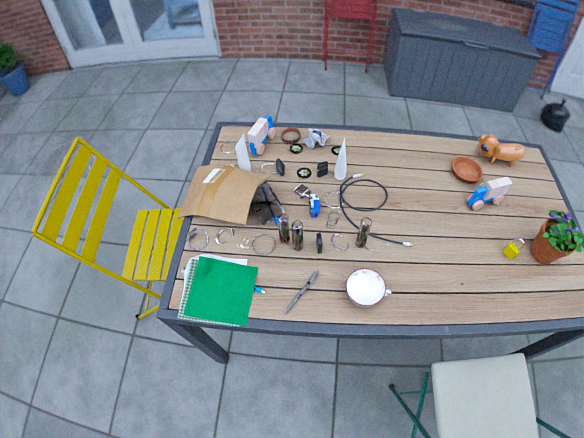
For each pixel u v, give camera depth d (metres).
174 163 2.150
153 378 1.359
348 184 1.073
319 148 1.179
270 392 1.343
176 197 1.979
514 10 2.227
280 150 1.174
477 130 2.360
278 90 2.623
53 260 1.707
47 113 2.606
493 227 0.979
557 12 2.090
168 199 1.971
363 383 1.363
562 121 2.281
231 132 1.235
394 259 0.921
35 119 2.566
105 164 1.140
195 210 0.978
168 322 0.851
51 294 1.579
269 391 1.346
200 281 0.875
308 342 1.479
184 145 2.251
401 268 0.903
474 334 0.789
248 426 1.253
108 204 1.110
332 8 2.395
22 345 1.392
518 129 2.389
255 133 1.078
